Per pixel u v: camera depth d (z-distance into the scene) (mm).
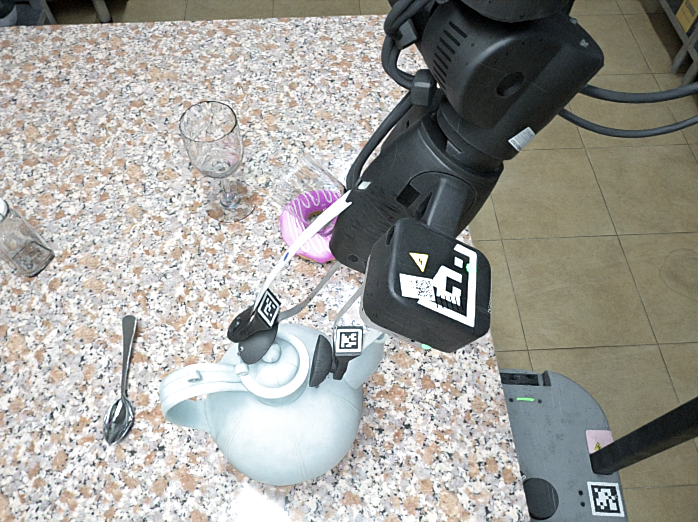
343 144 775
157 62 865
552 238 1544
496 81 211
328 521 524
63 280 660
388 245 237
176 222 705
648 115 1798
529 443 1096
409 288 224
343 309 367
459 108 218
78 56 872
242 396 440
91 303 644
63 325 629
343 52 879
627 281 1473
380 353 442
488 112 225
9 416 575
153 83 840
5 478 543
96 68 857
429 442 562
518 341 1382
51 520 523
